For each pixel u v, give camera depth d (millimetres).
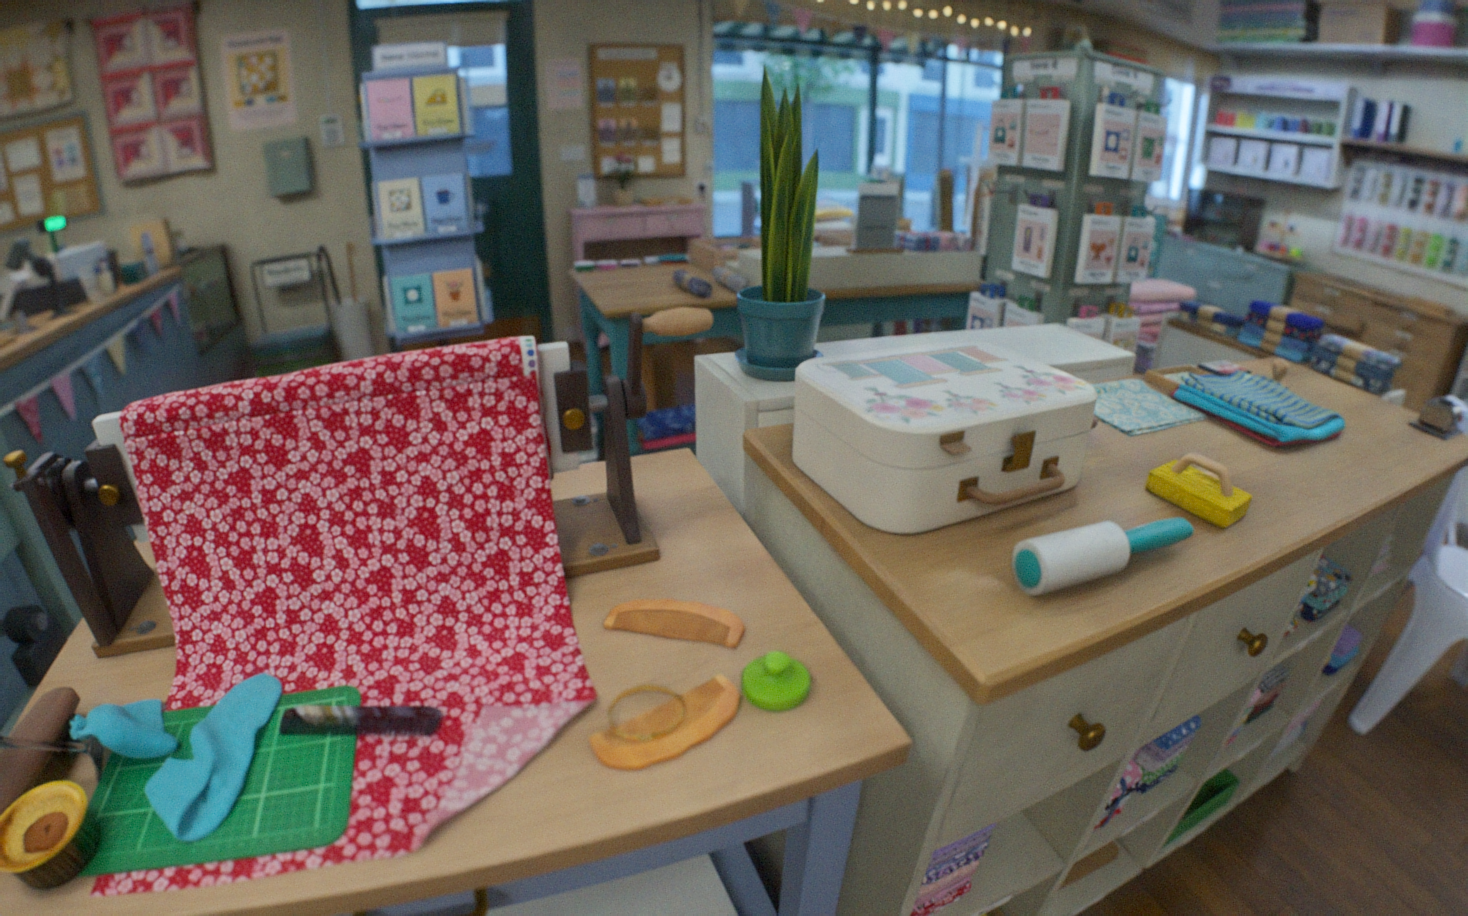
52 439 1630
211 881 375
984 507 679
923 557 621
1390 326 2419
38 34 2419
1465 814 1083
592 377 2621
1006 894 812
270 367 3353
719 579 728
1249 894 1044
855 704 563
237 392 573
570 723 542
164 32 2699
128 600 602
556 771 496
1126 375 1180
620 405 722
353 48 3178
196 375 2798
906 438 609
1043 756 634
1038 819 899
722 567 748
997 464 660
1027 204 1612
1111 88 1376
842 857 642
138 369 2233
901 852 673
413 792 467
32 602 1431
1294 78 2836
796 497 755
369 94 1658
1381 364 1161
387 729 516
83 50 2596
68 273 1939
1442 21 1943
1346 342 1249
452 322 2008
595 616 670
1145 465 793
